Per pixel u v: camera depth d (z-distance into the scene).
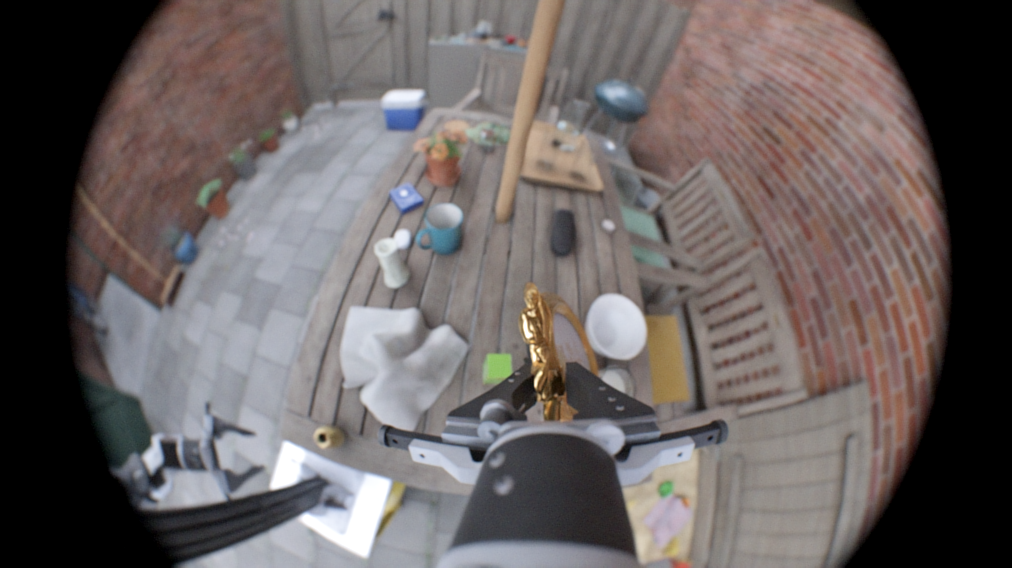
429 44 1.487
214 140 1.030
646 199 1.947
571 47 1.762
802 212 0.651
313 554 0.469
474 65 1.672
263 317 1.025
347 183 1.627
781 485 0.390
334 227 1.412
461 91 1.892
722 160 1.207
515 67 1.233
